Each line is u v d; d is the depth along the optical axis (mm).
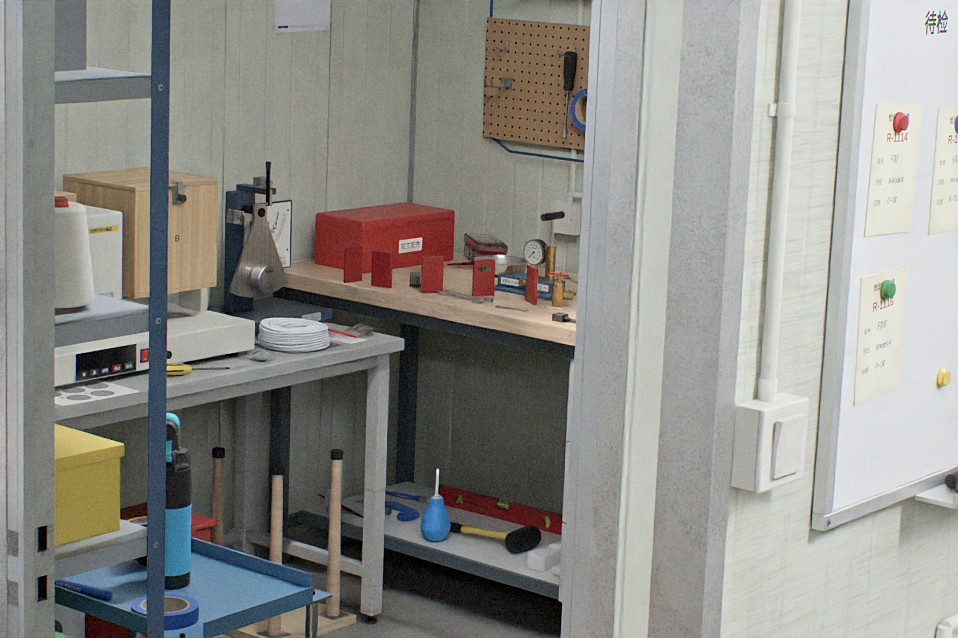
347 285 5491
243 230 5357
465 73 5957
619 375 2155
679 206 2082
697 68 2048
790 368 2190
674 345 2107
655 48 2080
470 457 6124
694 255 2078
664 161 2090
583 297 2174
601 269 2155
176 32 5359
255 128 5625
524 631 5469
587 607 2221
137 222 4828
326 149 5847
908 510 2446
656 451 2141
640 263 2126
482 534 5650
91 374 4695
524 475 6003
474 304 5296
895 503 2418
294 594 3650
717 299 2067
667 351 2113
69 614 4754
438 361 6156
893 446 2366
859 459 2310
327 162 5859
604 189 2140
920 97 2290
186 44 5392
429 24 6017
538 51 5751
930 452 2439
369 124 5965
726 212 2048
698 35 2043
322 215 5729
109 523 3358
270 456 5799
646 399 2141
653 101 2089
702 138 2055
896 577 2448
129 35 5243
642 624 2180
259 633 5307
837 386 2237
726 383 2093
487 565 5450
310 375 5147
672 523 2136
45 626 2891
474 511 5907
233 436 5741
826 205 2195
